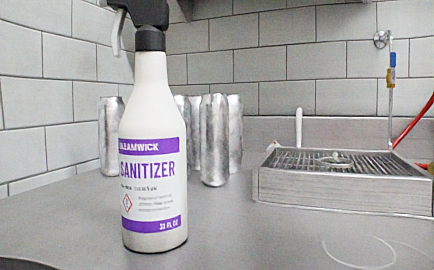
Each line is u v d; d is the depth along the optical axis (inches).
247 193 20.07
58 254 11.76
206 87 40.82
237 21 38.42
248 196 19.44
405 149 30.28
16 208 17.09
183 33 41.55
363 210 15.74
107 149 24.76
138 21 12.27
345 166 19.18
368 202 15.60
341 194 16.13
